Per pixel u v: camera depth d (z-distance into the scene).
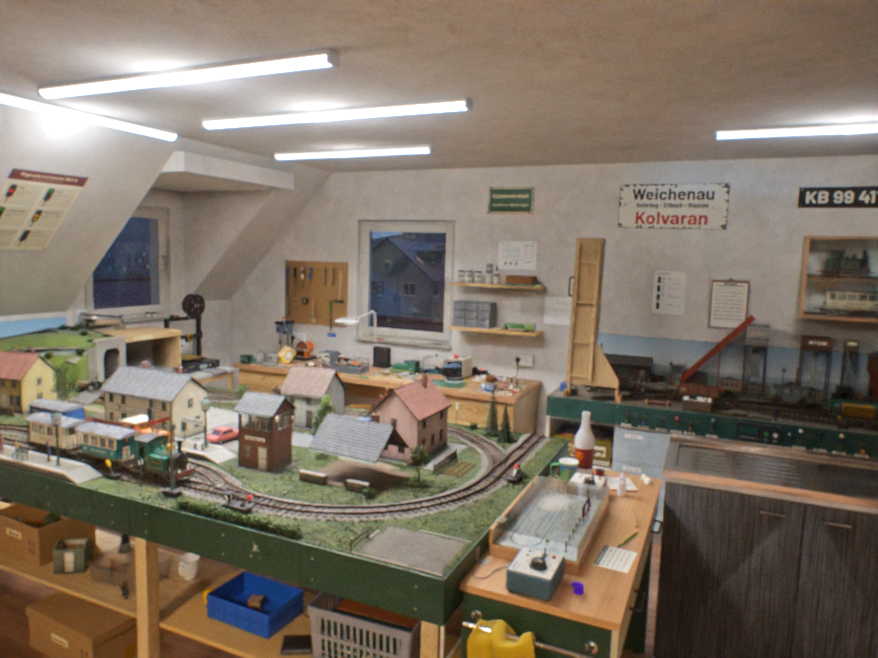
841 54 2.020
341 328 5.505
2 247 3.643
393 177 5.165
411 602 1.755
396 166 4.913
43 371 3.354
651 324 4.433
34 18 1.904
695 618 2.535
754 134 3.127
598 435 4.105
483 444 2.943
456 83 2.490
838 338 3.975
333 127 3.443
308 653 2.170
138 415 2.927
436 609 1.724
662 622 2.588
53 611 2.668
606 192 4.479
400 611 1.773
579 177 4.547
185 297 5.121
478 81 2.453
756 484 2.402
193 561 2.608
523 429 4.489
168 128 3.609
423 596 1.737
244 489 2.277
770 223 4.074
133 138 3.642
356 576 1.825
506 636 1.693
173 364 4.873
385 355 5.120
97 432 2.452
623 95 2.600
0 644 2.729
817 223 3.966
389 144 3.929
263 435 2.502
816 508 2.329
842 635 2.334
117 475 2.383
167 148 3.883
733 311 4.194
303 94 2.735
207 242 5.329
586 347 3.950
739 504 2.432
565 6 1.698
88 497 2.284
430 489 2.372
